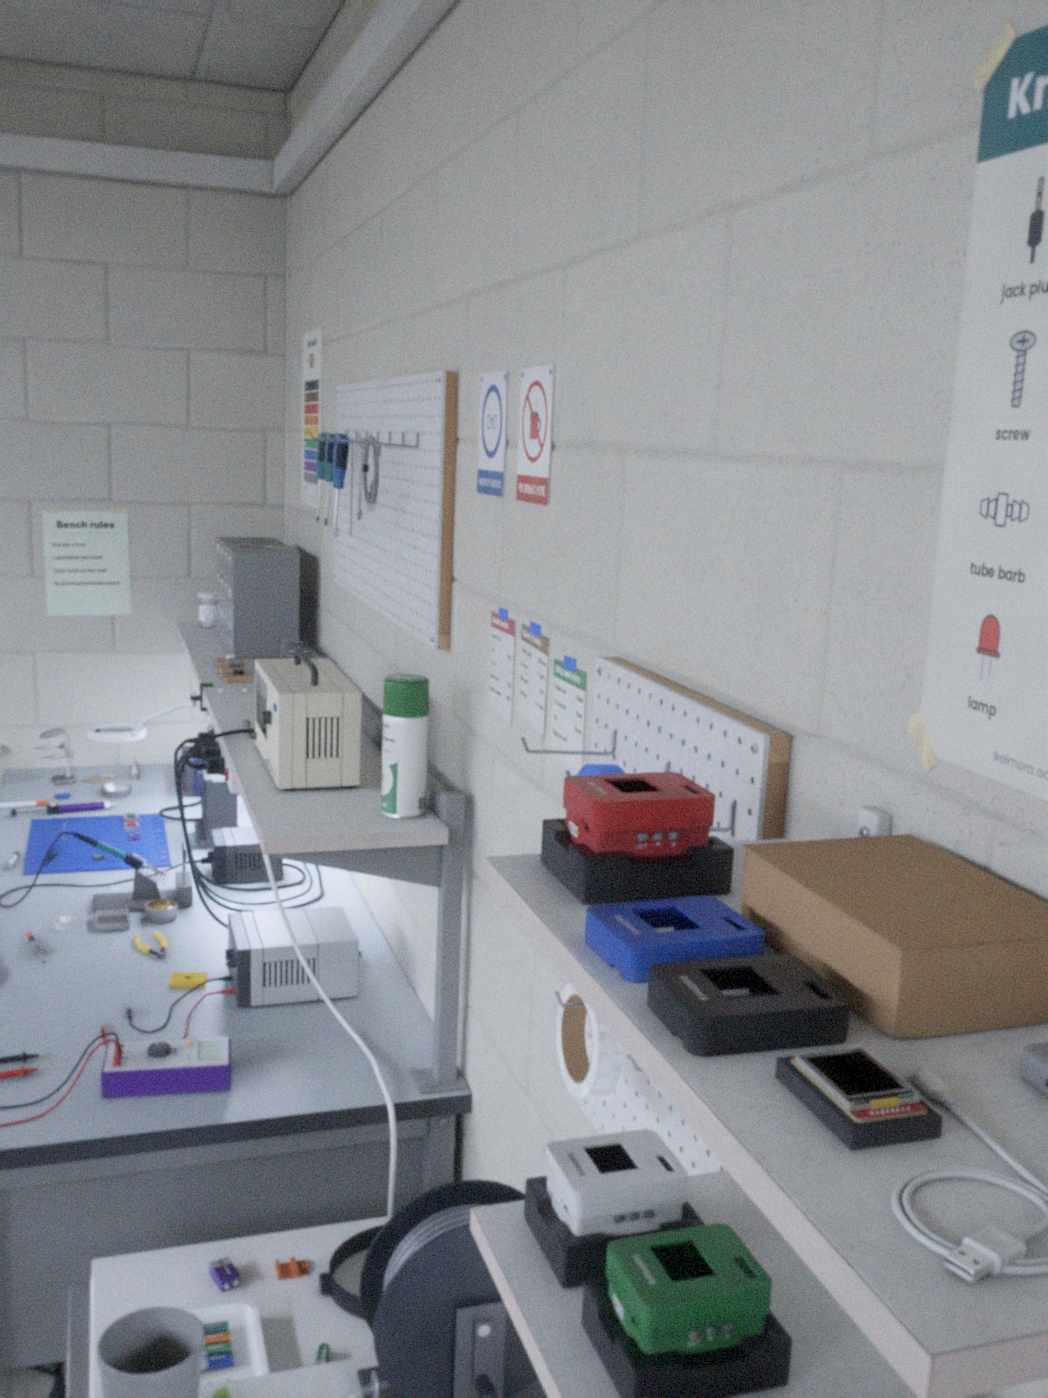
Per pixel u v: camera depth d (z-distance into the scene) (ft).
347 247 8.803
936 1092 1.927
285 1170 6.241
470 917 6.183
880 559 2.877
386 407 7.356
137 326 11.168
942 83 2.634
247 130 11.126
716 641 3.654
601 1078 3.730
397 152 7.321
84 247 10.919
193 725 11.989
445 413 6.198
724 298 3.583
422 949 7.133
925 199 2.696
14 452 11.067
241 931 7.173
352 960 7.133
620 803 2.689
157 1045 6.168
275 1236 5.801
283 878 9.062
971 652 2.579
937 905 2.293
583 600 4.650
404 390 6.919
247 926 7.248
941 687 2.673
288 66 10.347
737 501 3.515
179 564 11.666
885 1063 2.045
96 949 7.710
